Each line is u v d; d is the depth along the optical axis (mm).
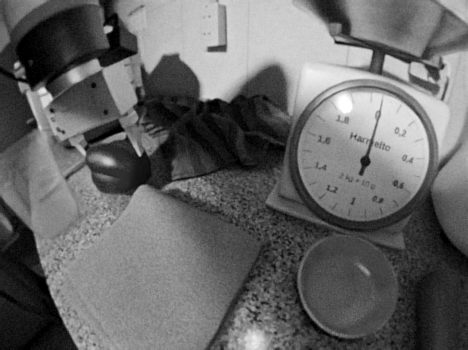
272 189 239
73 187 228
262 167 276
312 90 153
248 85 478
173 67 569
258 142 290
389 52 130
